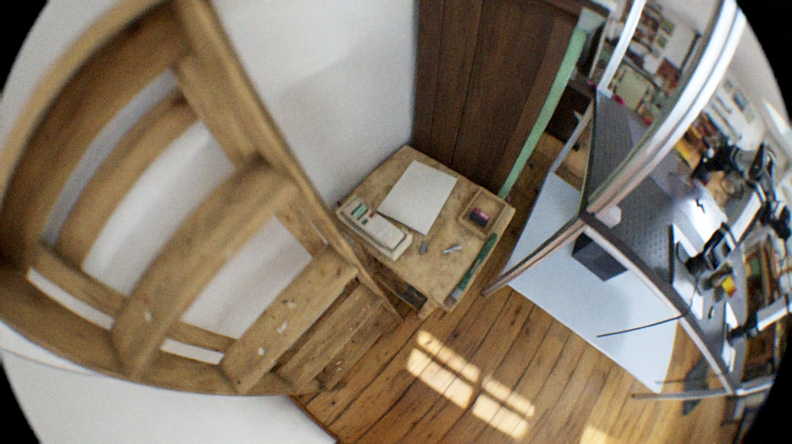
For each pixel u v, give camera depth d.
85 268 0.143
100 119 0.091
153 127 0.172
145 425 0.191
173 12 0.092
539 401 0.842
